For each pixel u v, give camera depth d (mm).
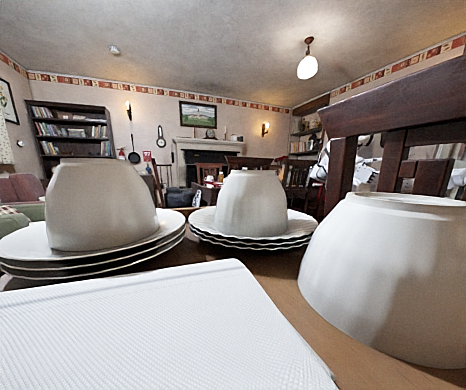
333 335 110
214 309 94
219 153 3735
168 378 63
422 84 206
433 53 1995
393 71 2375
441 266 86
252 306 97
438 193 227
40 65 2466
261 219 221
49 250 162
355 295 107
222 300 100
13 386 58
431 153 2121
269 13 1668
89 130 3033
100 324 83
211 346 75
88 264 135
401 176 260
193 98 3466
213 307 95
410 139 241
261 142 4234
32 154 2594
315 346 103
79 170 160
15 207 1599
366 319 102
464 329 85
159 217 274
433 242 89
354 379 86
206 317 89
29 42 1999
